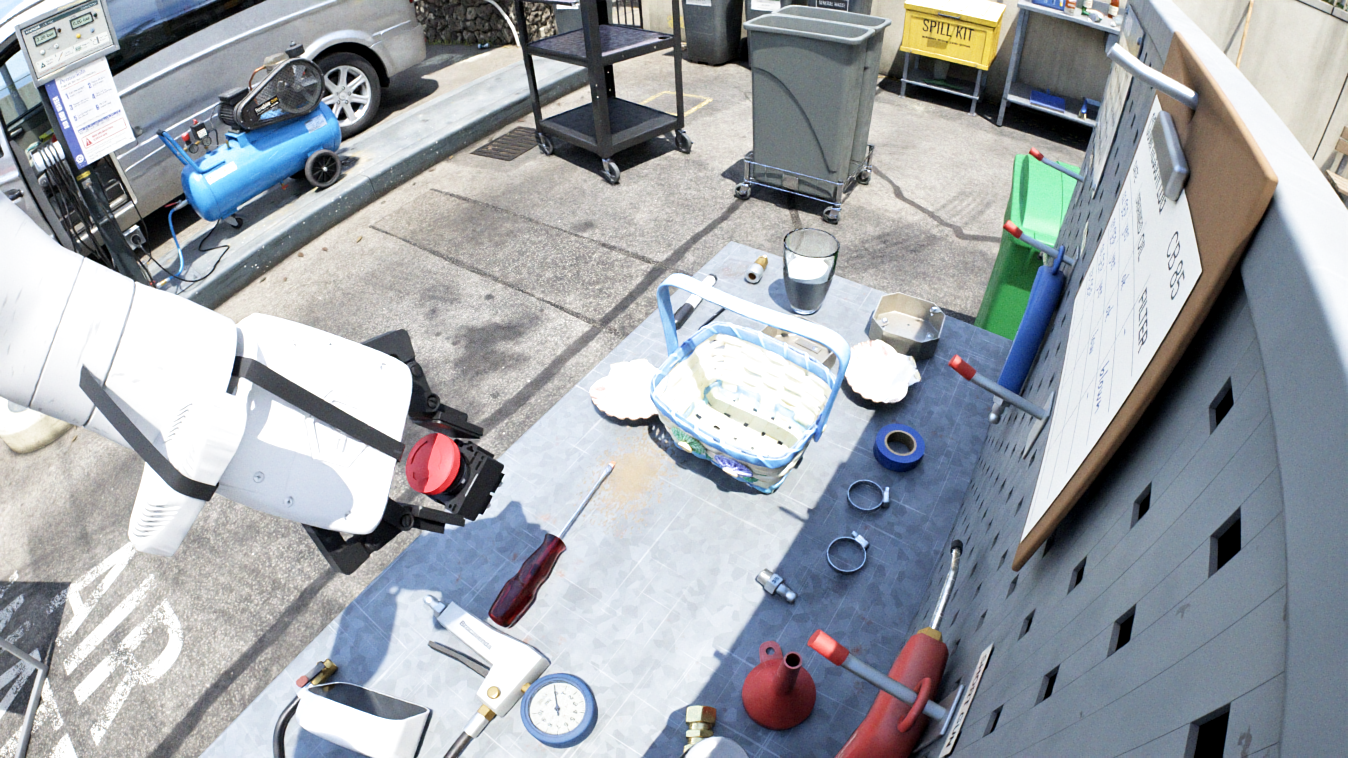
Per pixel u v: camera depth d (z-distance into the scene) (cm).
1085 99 346.9
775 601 59.7
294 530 166.5
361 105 407.3
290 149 282.1
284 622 144.3
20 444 189.5
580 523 67.9
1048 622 15.7
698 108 384.5
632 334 90.7
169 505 19.1
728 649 56.4
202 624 142.2
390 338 33.9
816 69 224.8
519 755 49.4
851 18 246.9
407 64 419.4
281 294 260.6
